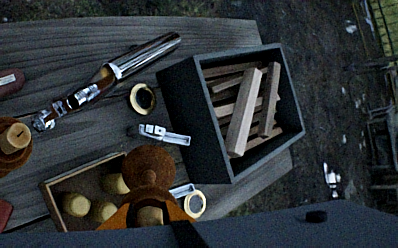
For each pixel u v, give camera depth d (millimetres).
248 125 461
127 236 76
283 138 580
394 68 4686
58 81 365
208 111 420
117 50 431
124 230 81
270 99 529
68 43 379
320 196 2689
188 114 449
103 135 401
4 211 292
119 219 130
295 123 602
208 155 445
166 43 338
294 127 606
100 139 397
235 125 457
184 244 58
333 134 3057
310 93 2788
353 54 3998
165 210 153
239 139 442
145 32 470
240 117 462
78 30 390
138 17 463
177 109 462
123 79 272
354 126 3578
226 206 545
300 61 2738
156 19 488
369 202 3741
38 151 337
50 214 333
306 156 2575
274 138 606
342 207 85
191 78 423
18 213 310
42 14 1181
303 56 2801
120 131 420
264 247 62
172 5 1719
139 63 289
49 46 360
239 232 74
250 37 668
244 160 509
